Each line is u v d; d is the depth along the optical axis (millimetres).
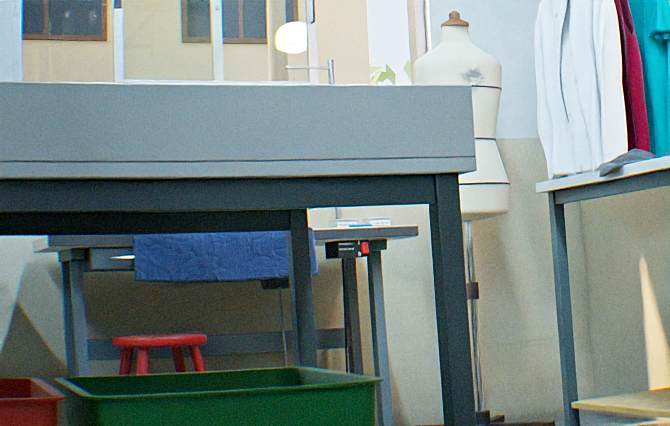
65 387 1916
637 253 4825
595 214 5110
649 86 4473
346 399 1895
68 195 1580
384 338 4241
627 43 4404
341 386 1895
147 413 1756
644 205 4793
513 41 5235
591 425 4668
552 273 5098
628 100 4457
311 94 1733
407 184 1794
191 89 1659
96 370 4231
